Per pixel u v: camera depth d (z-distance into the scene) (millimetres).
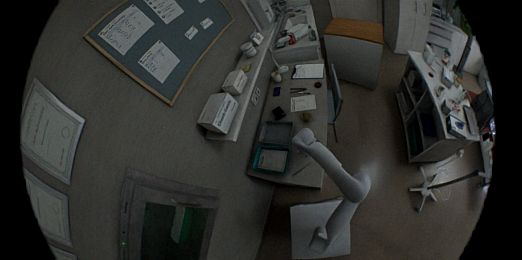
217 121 553
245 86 703
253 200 1147
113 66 264
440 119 346
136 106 378
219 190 787
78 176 153
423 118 646
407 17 638
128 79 332
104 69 233
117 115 312
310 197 1344
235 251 900
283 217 1371
